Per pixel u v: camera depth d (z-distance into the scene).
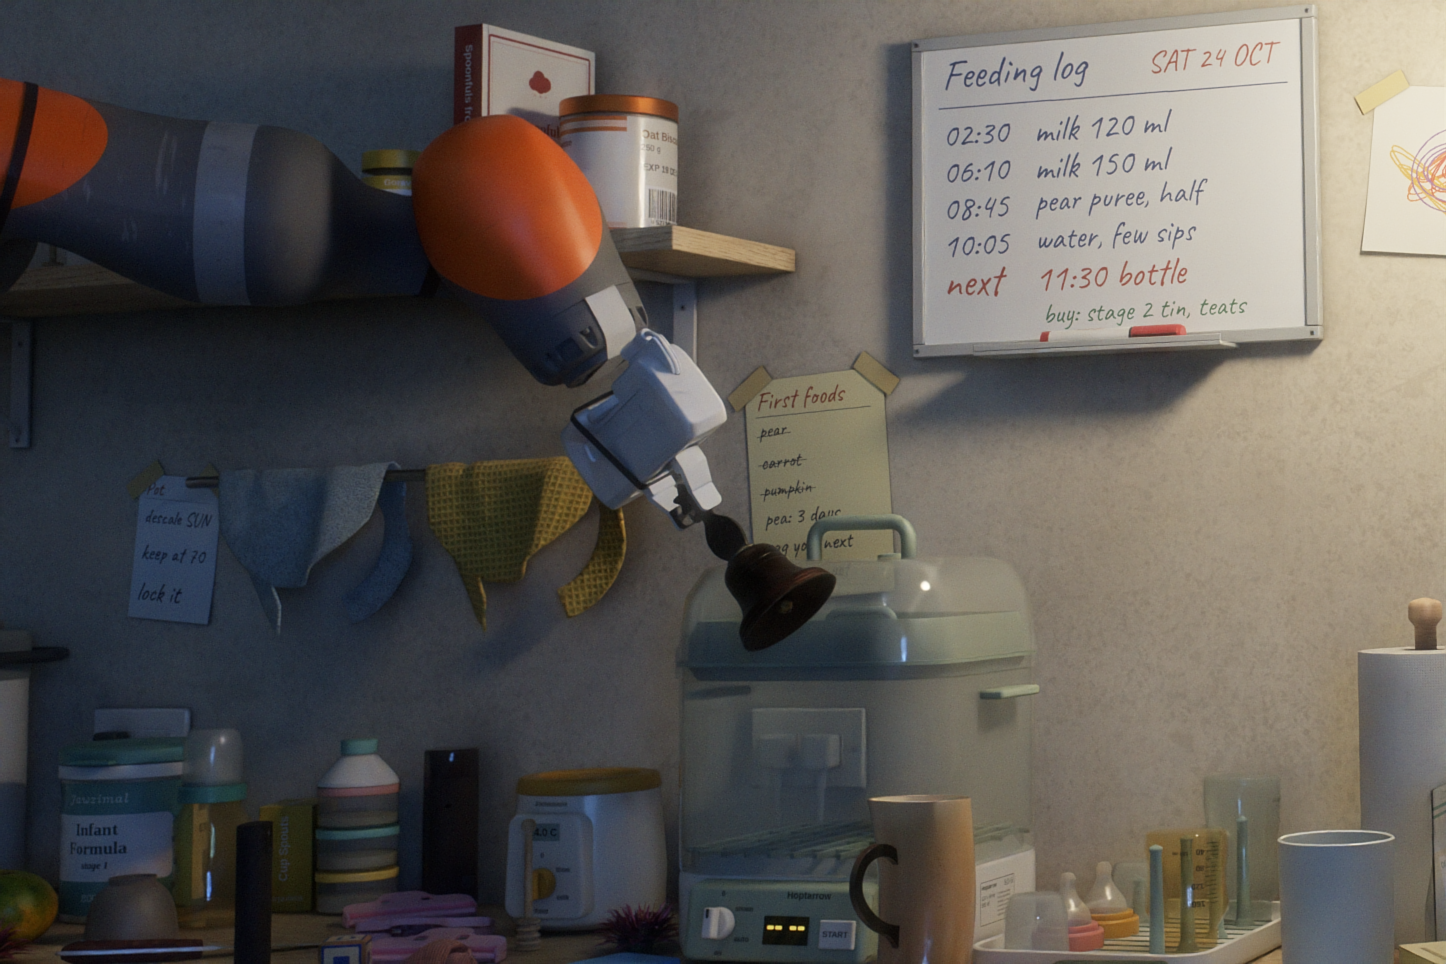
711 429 1.787
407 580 2.369
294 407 2.423
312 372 2.420
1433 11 2.100
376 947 1.968
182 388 2.466
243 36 2.476
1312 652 2.090
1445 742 1.871
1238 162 2.132
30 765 2.488
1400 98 2.102
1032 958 1.822
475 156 1.785
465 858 2.272
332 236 1.780
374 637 2.375
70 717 2.477
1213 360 2.136
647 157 2.193
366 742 2.274
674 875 2.258
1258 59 2.133
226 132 1.749
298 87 2.451
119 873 2.227
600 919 2.095
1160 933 1.834
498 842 2.317
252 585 2.423
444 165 1.781
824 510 2.238
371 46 2.428
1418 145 2.094
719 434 2.278
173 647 2.446
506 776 2.319
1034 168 2.190
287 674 2.402
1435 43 2.097
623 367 2.314
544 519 2.221
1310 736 2.085
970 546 2.193
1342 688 2.079
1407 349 2.084
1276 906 2.047
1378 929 1.710
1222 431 2.129
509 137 1.800
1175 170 2.149
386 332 2.397
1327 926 1.697
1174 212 2.146
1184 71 2.153
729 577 1.816
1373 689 1.892
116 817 2.230
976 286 2.198
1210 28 2.149
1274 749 2.093
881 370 2.230
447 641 2.350
